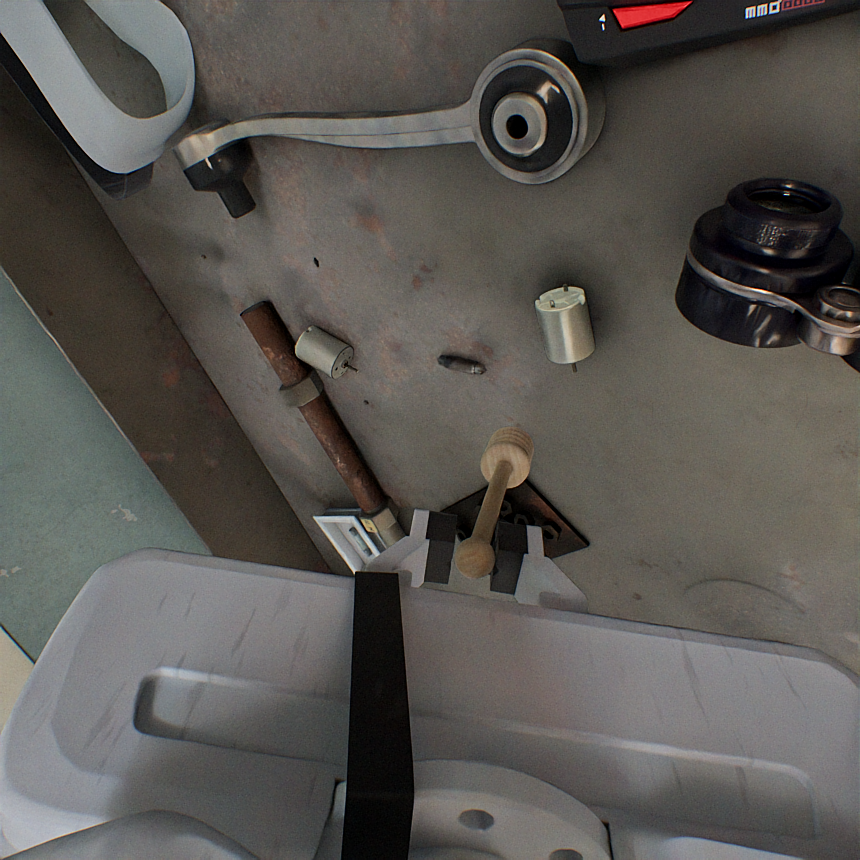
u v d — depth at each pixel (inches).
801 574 14.28
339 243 15.57
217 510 22.97
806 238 8.66
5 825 4.79
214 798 4.82
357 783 4.49
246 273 18.14
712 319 9.58
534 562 8.02
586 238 12.16
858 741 5.81
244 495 23.81
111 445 21.46
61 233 18.97
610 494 15.88
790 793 5.49
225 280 18.85
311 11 12.31
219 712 5.54
